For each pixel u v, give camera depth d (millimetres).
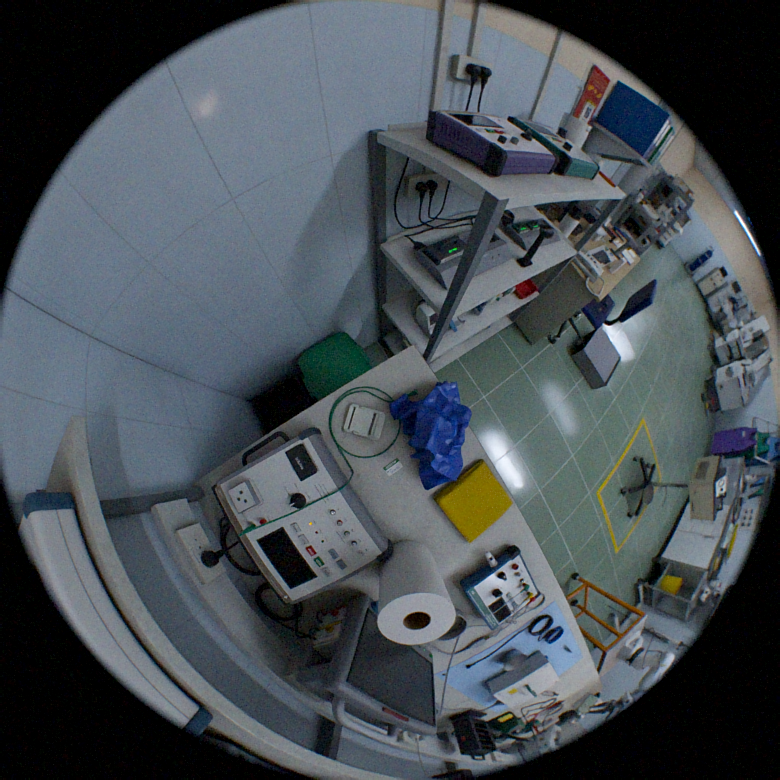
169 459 444
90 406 230
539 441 1382
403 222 698
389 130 313
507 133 222
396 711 132
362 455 504
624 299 1730
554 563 1157
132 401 382
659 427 1379
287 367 1153
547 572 421
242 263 499
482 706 255
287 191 392
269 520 378
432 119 237
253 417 1139
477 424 1412
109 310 275
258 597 392
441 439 430
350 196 501
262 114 186
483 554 446
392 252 683
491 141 211
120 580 57
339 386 995
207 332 610
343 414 524
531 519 1257
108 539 71
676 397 1456
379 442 511
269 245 506
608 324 1142
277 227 471
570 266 874
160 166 149
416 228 693
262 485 398
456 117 216
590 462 1335
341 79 174
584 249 856
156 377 520
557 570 1138
